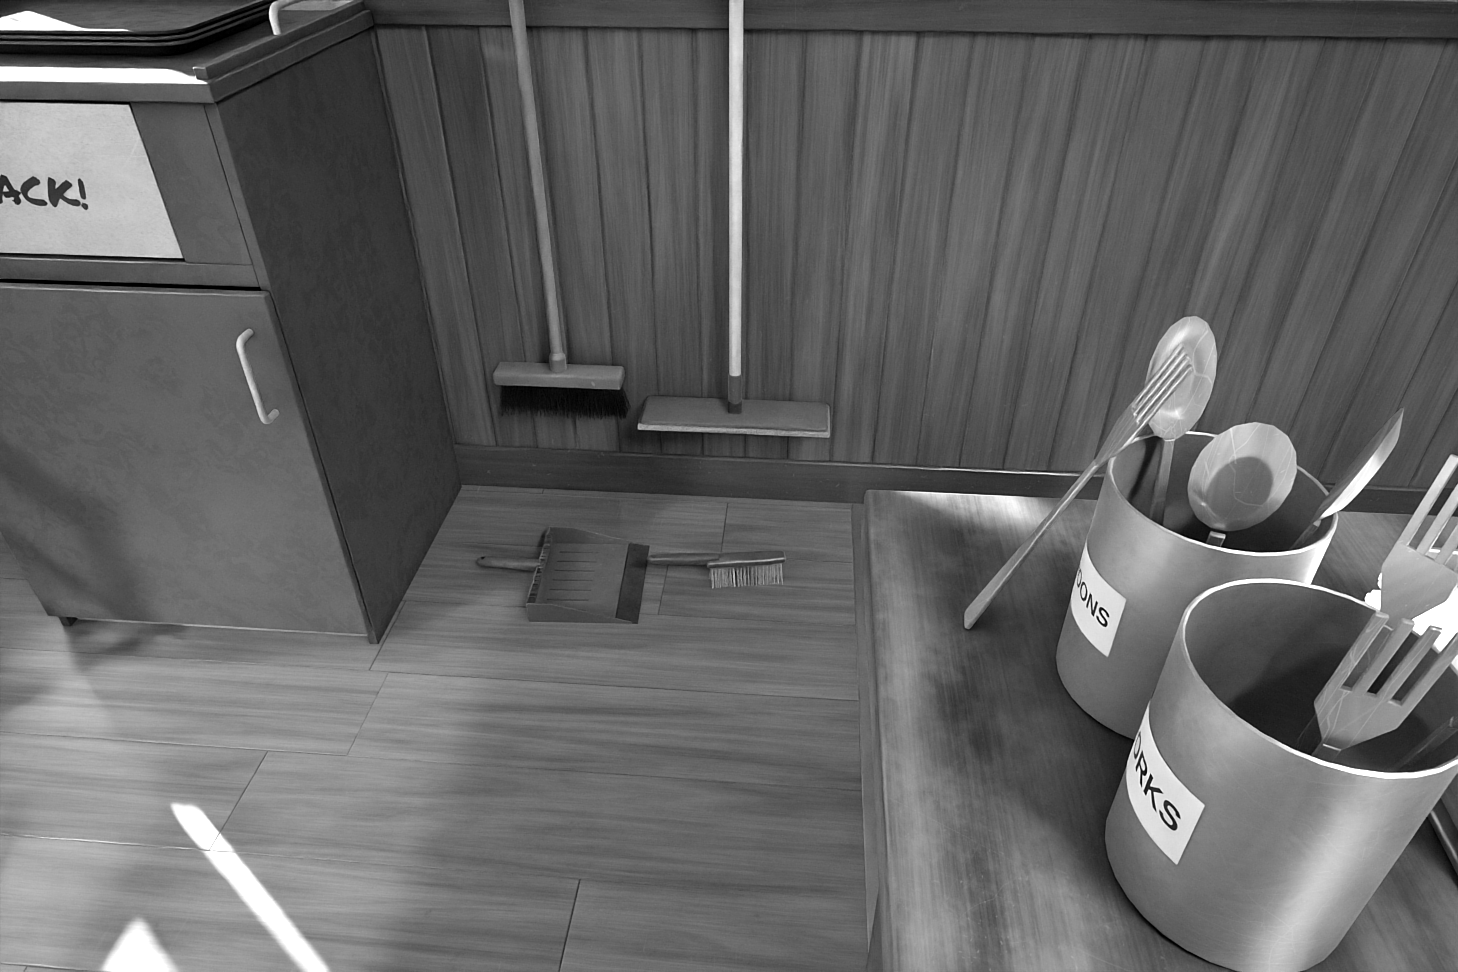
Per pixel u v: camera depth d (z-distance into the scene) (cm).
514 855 146.1
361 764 160.1
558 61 170.0
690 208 183.6
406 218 186.7
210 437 154.7
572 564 201.6
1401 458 202.2
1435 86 160.7
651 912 138.6
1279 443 37.6
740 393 198.0
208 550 169.4
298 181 146.4
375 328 175.3
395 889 141.6
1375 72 160.4
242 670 177.6
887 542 62.3
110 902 140.0
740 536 209.7
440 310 200.8
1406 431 198.4
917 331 194.5
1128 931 40.8
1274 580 39.6
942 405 204.0
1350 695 30.4
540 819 151.3
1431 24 153.8
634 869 144.2
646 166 179.9
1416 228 174.4
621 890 141.4
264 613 177.5
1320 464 204.7
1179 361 44.4
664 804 153.5
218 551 169.3
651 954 133.5
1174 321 188.7
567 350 204.2
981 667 53.3
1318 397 195.6
